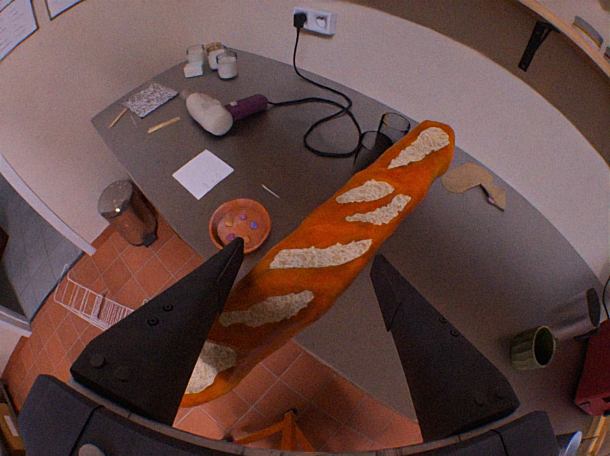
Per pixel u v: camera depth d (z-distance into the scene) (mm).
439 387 53
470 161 579
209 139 566
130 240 1293
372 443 872
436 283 404
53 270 1198
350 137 585
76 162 932
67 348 950
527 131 422
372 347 348
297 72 722
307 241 118
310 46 687
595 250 380
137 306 1174
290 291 109
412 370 69
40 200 803
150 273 1282
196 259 1349
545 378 279
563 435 144
